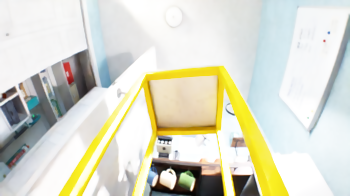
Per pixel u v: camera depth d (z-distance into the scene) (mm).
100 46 2180
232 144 1501
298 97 1000
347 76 509
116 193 817
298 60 990
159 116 762
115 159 847
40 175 309
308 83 869
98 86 2211
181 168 946
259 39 1802
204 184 886
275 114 1409
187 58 2188
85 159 253
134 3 1911
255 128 256
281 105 1293
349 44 480
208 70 577
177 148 1592
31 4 900
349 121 490
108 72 2502
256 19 1728
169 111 737
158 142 1171
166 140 1192
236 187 867
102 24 2115
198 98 677
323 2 635
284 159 730
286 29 1148
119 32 2147
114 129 358
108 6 1967
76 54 2391
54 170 368
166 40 2110
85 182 229
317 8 694
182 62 2231
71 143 464
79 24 1654
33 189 277
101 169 671
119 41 2218
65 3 1340
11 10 718
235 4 1703
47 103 1570
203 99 675
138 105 1268
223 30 1902
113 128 353
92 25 1902
